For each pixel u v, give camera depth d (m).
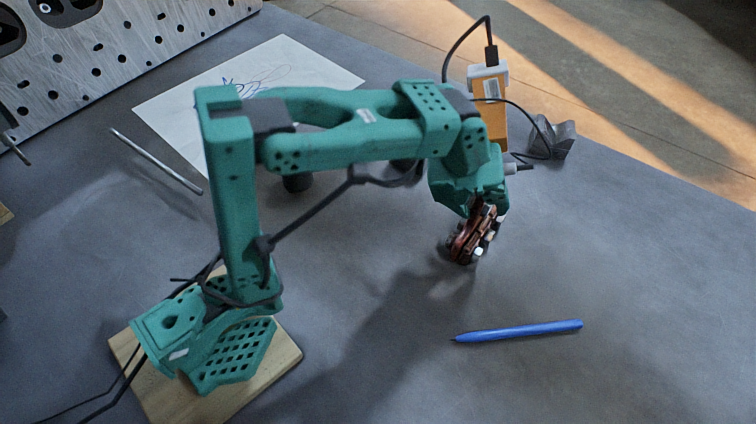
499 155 0.352
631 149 1.887
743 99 2.143
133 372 0.351
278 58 0.703
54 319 0.417
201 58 0.701
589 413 0.374
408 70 0.691
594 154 0.579
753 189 1.754
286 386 0.384
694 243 0.491
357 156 0.251
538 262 0.471
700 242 0.492
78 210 0.501
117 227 0.487
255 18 0.784
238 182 0.233
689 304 0.442
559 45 2.408
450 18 2.565
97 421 0.361
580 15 2.634
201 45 0.725
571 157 0.575
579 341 0.415
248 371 0.362
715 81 2.234
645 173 0.559
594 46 2.412
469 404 0.378
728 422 0.371
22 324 0.413
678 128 1.985
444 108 0.275
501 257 0.474
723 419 0.372
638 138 1.933
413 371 0.395
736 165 1.841
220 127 0.212
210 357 0.367
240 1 0.755
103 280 0.445
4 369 0.385
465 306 0.436
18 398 0.370
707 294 0.450
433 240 0.486
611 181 0.549
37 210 0.500
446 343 0.412
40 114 0.570
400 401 0.378
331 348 0.406
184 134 0.585
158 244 0.474
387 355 0.403
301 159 0.232
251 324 0.387
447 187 0.354
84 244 0.472
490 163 0.351
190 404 0.359
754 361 0.405
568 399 0.382
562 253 0.479
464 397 0.381
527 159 0.570
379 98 0.277
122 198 0.514
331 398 0.378
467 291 0.447
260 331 0.385
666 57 2.364
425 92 0.282
